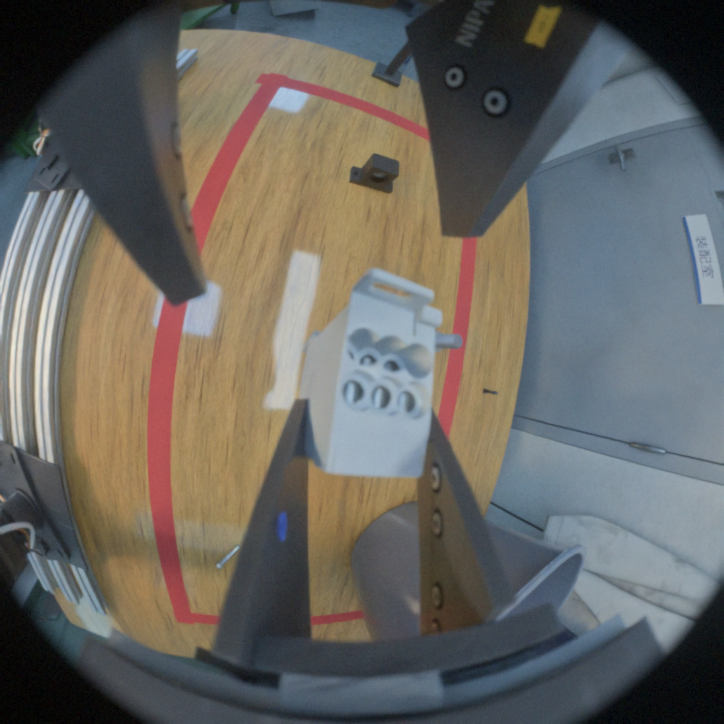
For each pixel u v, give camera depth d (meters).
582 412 0.575
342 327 0.075
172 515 0.283
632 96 0.275
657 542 0.270
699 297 0.279
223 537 0.313
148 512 0.269
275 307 0.329
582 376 0.595
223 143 0.272
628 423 0.446
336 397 0.067
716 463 0.201
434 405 0.432
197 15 0.422
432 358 0.081
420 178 0.397
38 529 0.140
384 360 0.092
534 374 0.747
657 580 0.188
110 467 0.247
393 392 0.078
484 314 0.464
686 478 0.262
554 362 0.687
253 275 0.314
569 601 0.400
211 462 0.307
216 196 0.282
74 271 0.206
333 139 0.334
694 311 0.297
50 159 0.115
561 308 0.684
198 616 0.288
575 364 0.621
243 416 0.322
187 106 0.234
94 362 0.236
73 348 0.220
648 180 0.360
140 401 0.267
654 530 0.291
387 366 0.093
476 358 0.462
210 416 0.305
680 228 0.303
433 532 0.065
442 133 0.053
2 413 0.139
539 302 0.763
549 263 0.734
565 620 0.375
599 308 0.564
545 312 0.738
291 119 0.304
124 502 0.253
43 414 0.181
